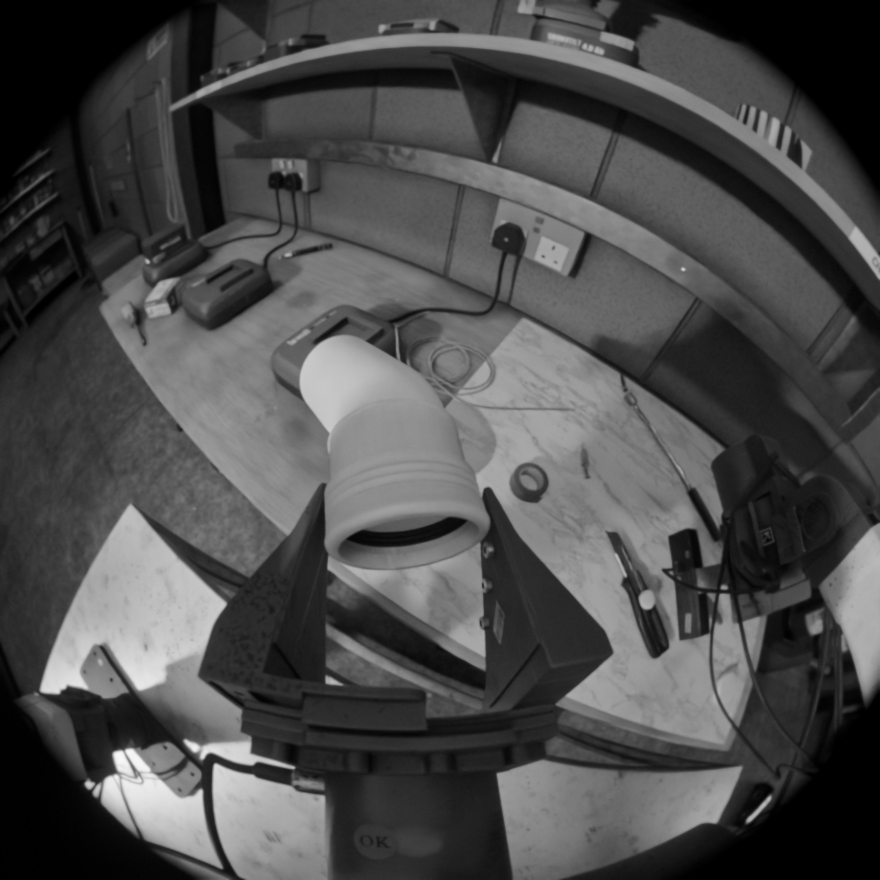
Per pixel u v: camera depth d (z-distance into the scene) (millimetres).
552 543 385
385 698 62
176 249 556
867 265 80
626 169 333
